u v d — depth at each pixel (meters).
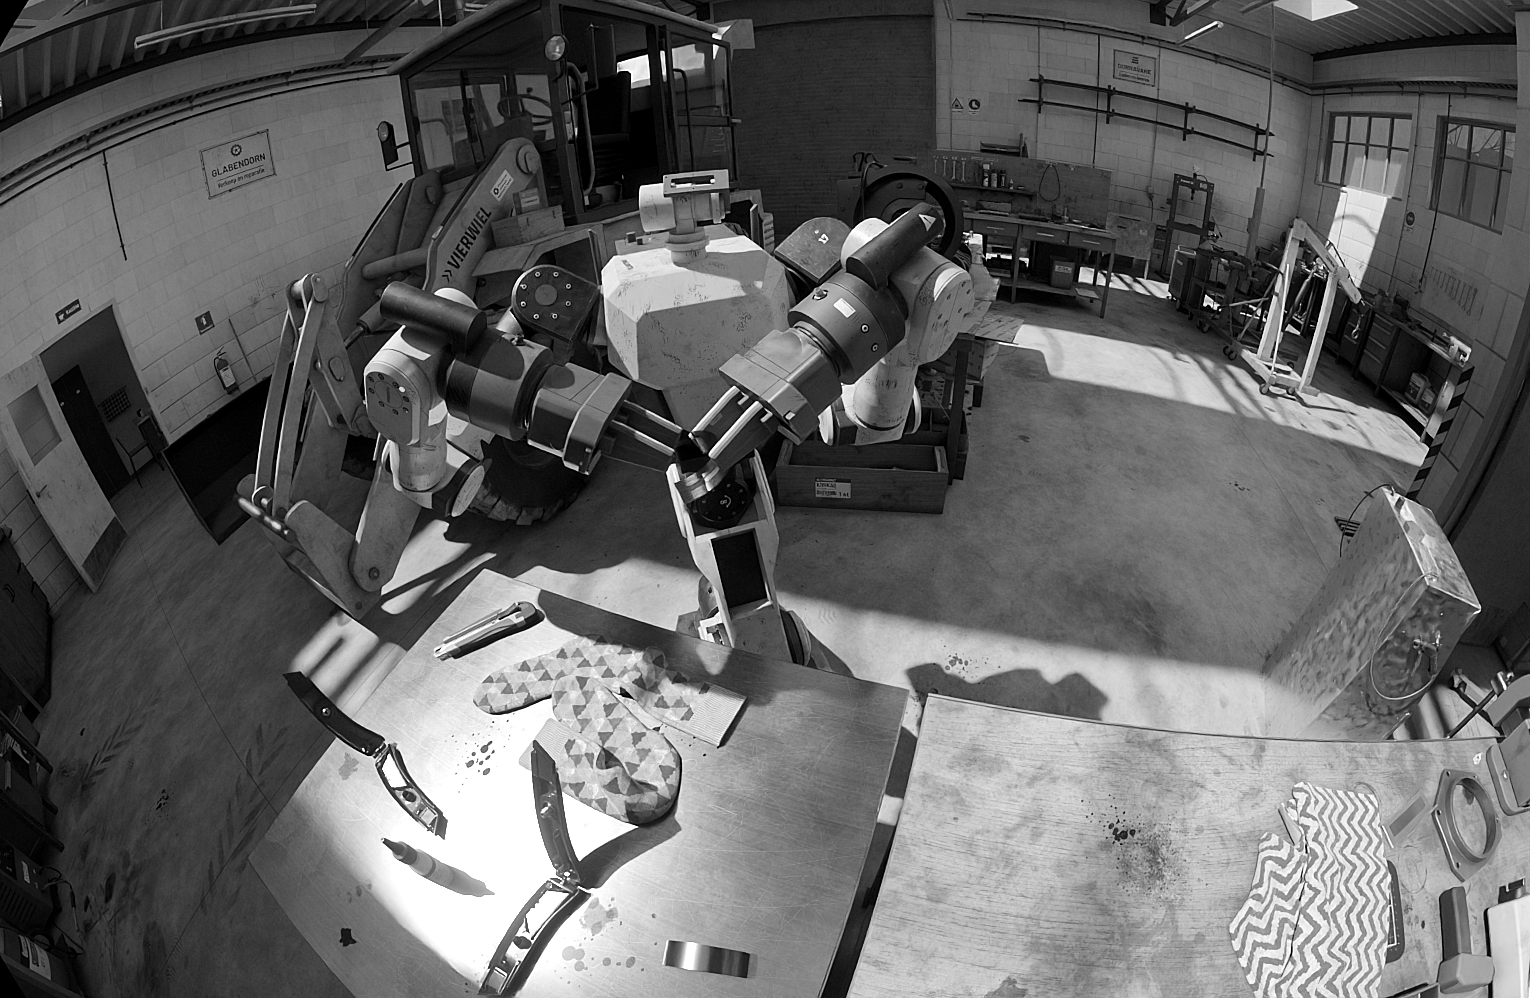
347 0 2.657
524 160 1.981
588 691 0.576
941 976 0.323
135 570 2.044
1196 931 0.295
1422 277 2.681
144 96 1.321
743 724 0.552
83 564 1.683
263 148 2.964
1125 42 4.879
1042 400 3.088
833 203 8.064
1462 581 0.583
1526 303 0.494
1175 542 1.983
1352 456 2.475
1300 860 0.287
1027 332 4.131
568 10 1.720
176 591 1.895
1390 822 0.281
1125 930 0.320
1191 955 0.278
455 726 0.536
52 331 1.283
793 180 8.008
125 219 1.739
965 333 1.561
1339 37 2.573
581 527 2.288
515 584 0.739
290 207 3.597
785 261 0.740
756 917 0.381
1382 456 2.463
